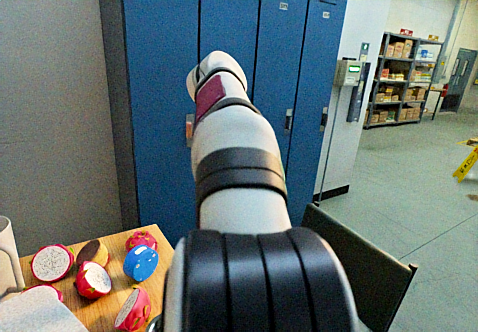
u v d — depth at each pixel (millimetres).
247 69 1399
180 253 104
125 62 1109
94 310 664
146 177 1310
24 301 439
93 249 770
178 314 88
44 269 729
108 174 1663
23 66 1281
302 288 94
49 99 1378
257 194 129
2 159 1360
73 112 1453
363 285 818
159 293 725
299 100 1661
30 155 1416
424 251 2210
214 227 120
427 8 7085
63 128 1454
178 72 1220
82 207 1647
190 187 1462
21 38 1244
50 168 1486
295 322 88
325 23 1564
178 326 87
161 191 1378
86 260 748
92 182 1629
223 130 153
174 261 104
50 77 1349
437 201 3083
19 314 418
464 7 8016
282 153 1738
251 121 158
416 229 2511
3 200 1421
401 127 6960
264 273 97
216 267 96
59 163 1501
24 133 1371
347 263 867
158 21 1106
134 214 1429
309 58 1590
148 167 1299
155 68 1163
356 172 3779
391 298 744
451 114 9781
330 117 2561
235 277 94
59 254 747
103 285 697
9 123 1326
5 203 1430
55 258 742
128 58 1095
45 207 1538
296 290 93
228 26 1268
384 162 4259
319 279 96
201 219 133
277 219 123
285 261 100
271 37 1409
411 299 1738
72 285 731
